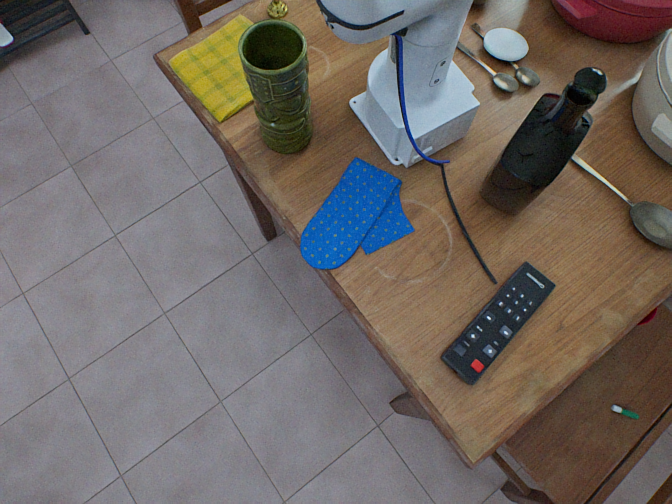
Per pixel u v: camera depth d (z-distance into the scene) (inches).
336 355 51.29
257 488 46.89
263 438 48.46
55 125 61.40
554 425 32.25
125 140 60.60
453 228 24.48
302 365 50.93
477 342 21.72
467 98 23.64
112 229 56.41
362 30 16.47
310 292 53.69
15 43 62.53
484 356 21.50
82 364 51.05
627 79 27.65
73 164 59.50
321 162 25.83
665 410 33.61
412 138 21.24
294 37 21.11
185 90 27.53
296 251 55.38
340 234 24.27
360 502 46.44
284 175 25.57
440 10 18.02
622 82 27.58
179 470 47.46
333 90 27.45
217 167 59.22
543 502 36.14
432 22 18.92
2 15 67.75
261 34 21.16
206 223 56.63
